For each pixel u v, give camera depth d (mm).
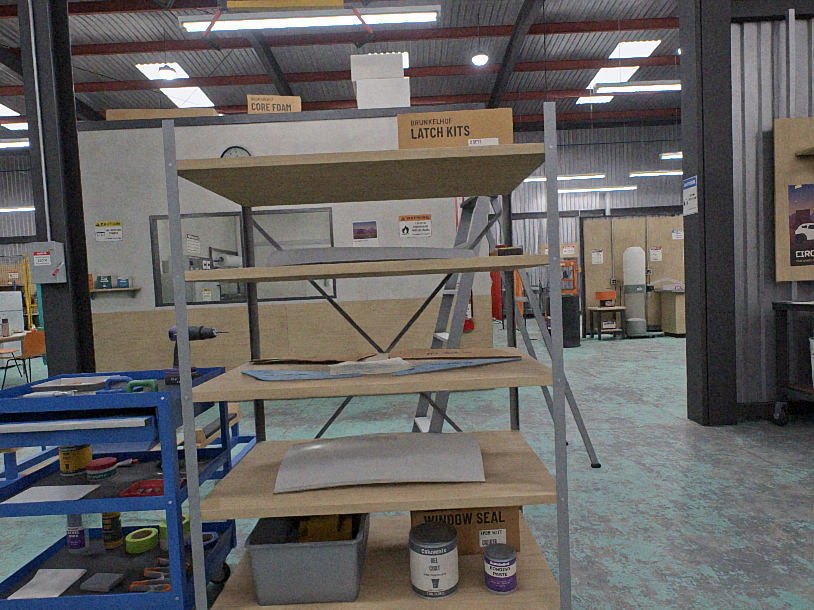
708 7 3821
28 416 1852
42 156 3826
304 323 5635
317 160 1564
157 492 1777
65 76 4057
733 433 3768
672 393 5112
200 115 5906
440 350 2173
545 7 9915
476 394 5488
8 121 13404
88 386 1923
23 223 15843
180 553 1663
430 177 1844
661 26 10431
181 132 5533
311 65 11602
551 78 12804
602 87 6892
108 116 5820
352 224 5588
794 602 1834
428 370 1759
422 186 2005
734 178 3969
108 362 5646
